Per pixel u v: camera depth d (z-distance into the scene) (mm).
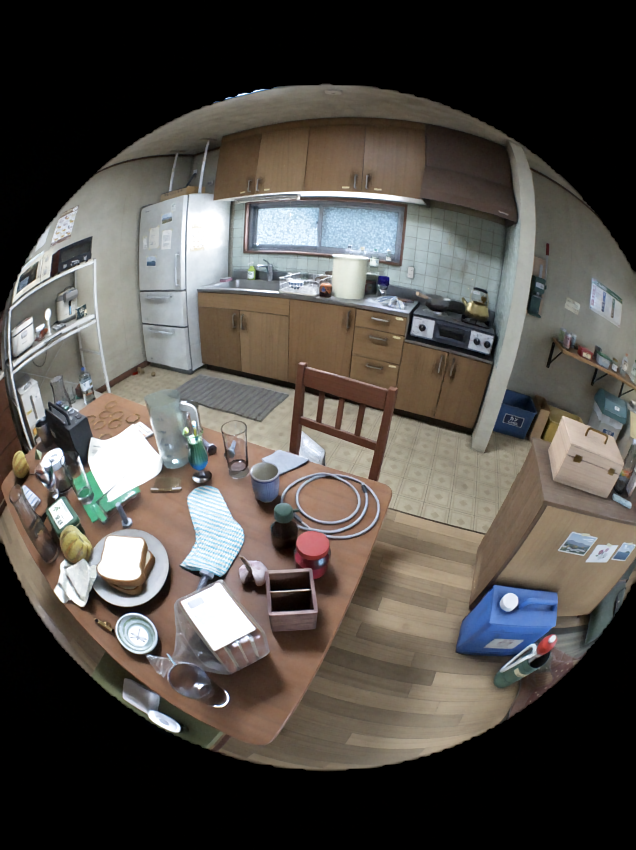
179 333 2679
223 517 730
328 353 2435
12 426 1298
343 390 1195
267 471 802
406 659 1028
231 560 637
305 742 673
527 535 880
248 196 2210
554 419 2423
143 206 2115
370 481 878
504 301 1875
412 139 1478
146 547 592
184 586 570
